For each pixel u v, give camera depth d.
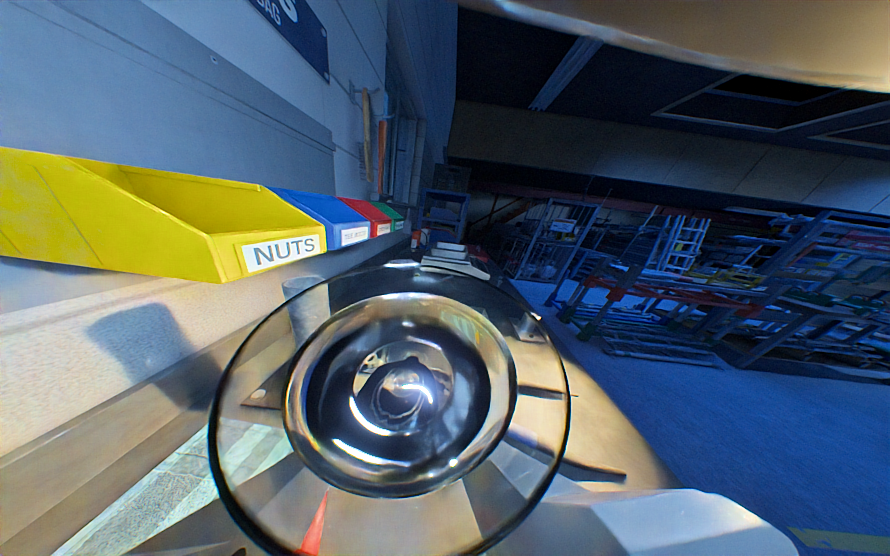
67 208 0.099
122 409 0.212
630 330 1.902
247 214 0.195
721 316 1.960
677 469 0.929
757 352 1.704
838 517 0.831
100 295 0.191
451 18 1.454
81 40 0.155
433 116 1.578
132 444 0.226
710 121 2.597
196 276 0.116
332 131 0.462
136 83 0.184
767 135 2.764
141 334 0.224
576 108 2.719
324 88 0.410
